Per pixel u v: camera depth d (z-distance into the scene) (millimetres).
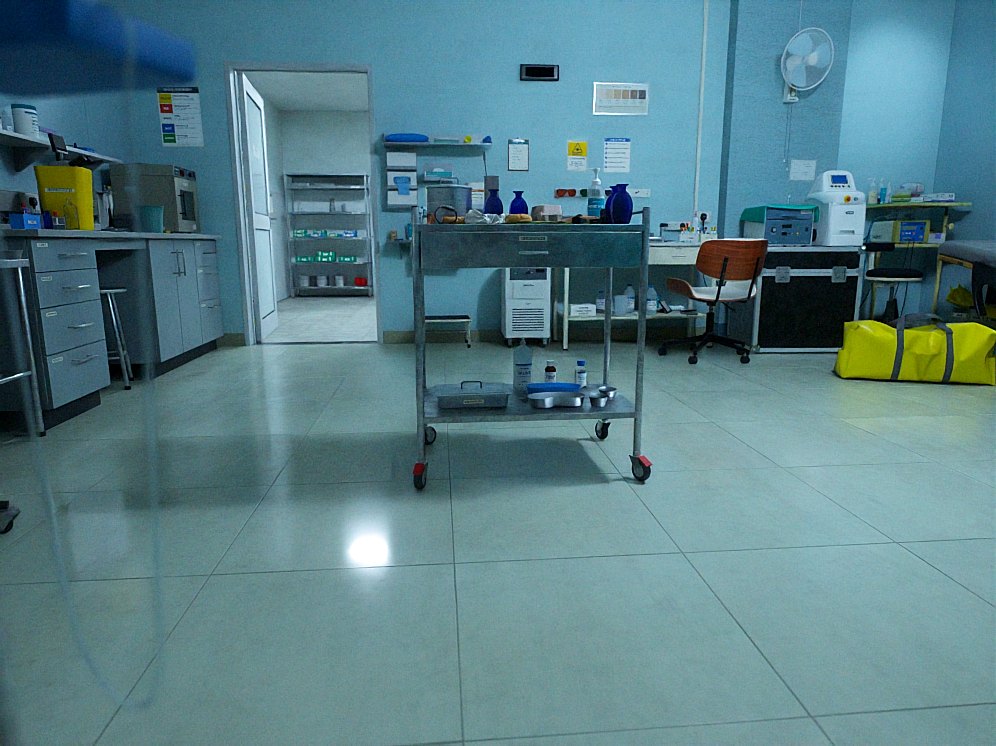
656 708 1132
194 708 1134
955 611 1426
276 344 5184
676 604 1457
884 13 5109
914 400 3321
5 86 403
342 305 8394
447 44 4855
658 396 3416
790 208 4570
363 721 1102
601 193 5152
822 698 1156
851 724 1093
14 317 2686
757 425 2872
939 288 5370
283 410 3146
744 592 1506
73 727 1090
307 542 1761
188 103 4766
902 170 5361
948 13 5155
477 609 1438
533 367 4213
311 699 1156
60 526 1863
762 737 1065
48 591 1515
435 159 5002
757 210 4739
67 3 314
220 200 4913
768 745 1048
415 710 1128
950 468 2329
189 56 394
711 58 5051
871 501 2032
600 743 1053
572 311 4942
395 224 5065
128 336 3801
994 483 2180
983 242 4332
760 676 1215
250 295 5146
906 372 3698
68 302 2898
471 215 2062
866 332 3736
